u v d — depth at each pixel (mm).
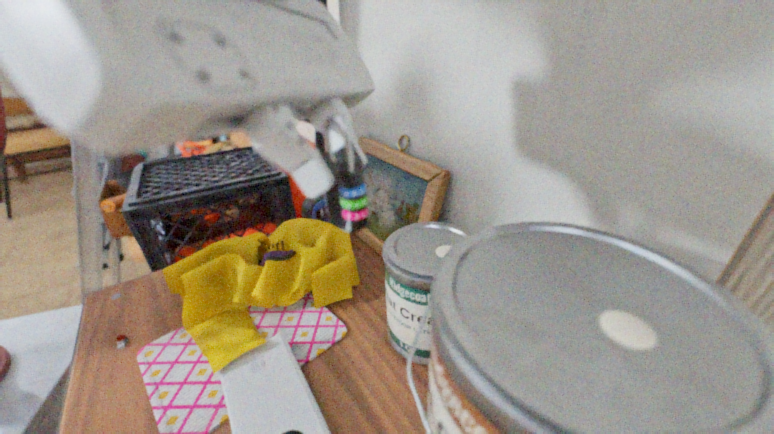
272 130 150
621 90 256
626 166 265
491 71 348
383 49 488
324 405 316
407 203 480
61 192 2492
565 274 193
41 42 87
